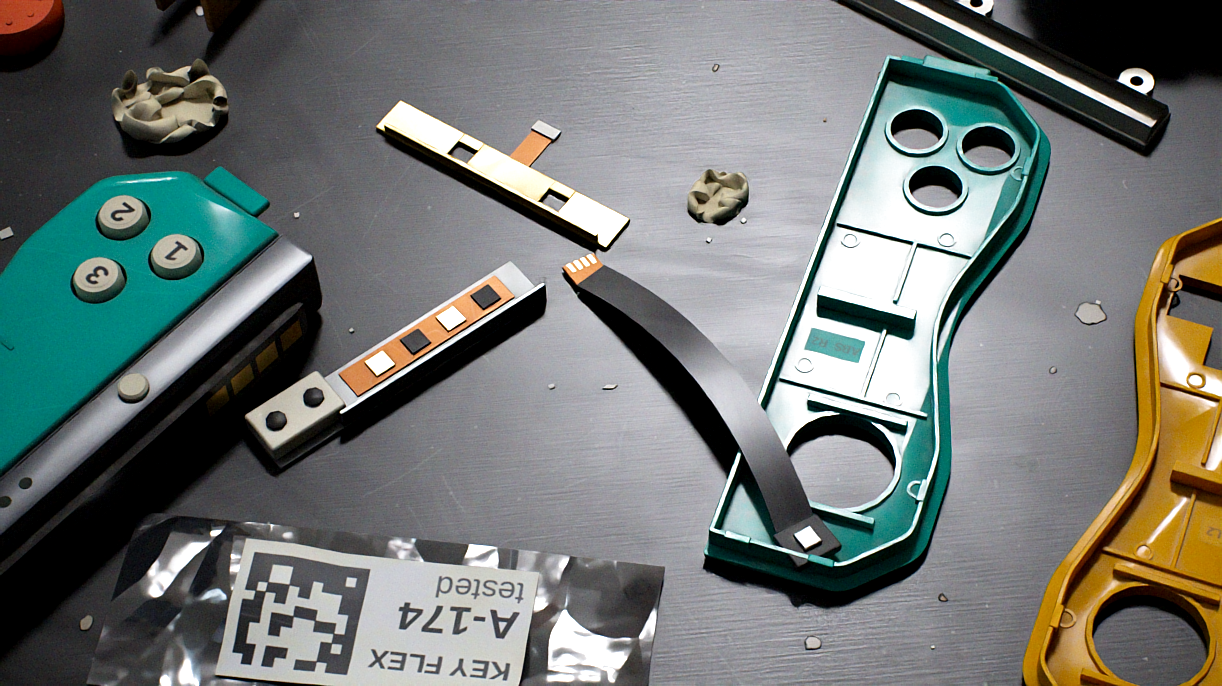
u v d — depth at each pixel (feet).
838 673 1.188
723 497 1.225
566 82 1.409
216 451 1.272
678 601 1.214
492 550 1.233
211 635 1.211
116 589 1.227
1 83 1.422
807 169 1.367
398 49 1.427
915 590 1.213
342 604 1.210
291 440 1.260
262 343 1.265
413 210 1.359
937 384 1.260
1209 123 1.377
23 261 1.287
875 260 1.321
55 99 1.413
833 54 1.415
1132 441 1.259
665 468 1.258
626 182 1.366
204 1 1.410
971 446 1.260
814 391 1.274
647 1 1.443
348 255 1.342
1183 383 1.269
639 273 1.329
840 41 1.420
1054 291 1.314
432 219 1.355
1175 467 1.229
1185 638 1.193
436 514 1.246
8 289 1.276
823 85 1.402
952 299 1.302
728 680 1.188
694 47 1.421
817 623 1.204
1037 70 1.396
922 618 1.204
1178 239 1.308
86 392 1.238
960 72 1.380
